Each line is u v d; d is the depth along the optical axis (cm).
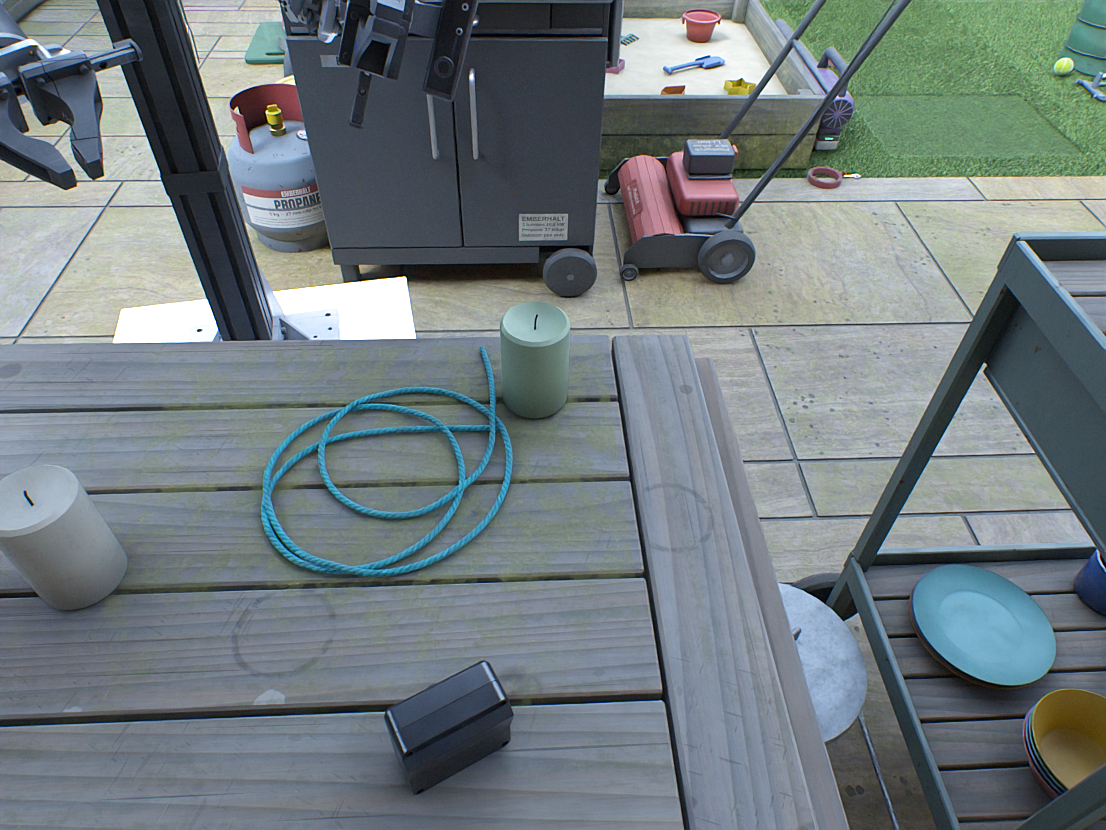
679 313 200.2
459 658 53.6
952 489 160.9
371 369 74.1
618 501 63.7
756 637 55.3
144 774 47.8
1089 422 72.1
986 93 305.0
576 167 180.0
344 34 57.9
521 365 65.3
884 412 176.4
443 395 71.7
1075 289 75.8
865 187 247.9
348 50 58.5
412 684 52.3
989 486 161.7
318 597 56.7
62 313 194.5
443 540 60.6
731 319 198.9
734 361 187.5
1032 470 164.9
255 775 47.9
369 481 64.7
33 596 57.2
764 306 203.1
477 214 187.4
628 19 310.0
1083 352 68.4
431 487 64.3
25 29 324.4
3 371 72.8
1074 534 153.5
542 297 203.6
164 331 118.1
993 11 371.3
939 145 272.4
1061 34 350.3
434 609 56.3
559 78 165.1
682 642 54.9
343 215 185.7
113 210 228.2
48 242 216.1
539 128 172.8
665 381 73.9
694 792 47.8
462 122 170.9
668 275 211.8
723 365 186.4
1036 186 250.8
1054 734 97.9
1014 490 161.0
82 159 51.9
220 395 71.2
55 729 49.6
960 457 167.8
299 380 72.8
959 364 88.4
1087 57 313.6
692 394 72.7
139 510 61.9
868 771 120.5
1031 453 168.7
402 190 181.8
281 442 67.2
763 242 224.3
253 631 54.7
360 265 211.9
